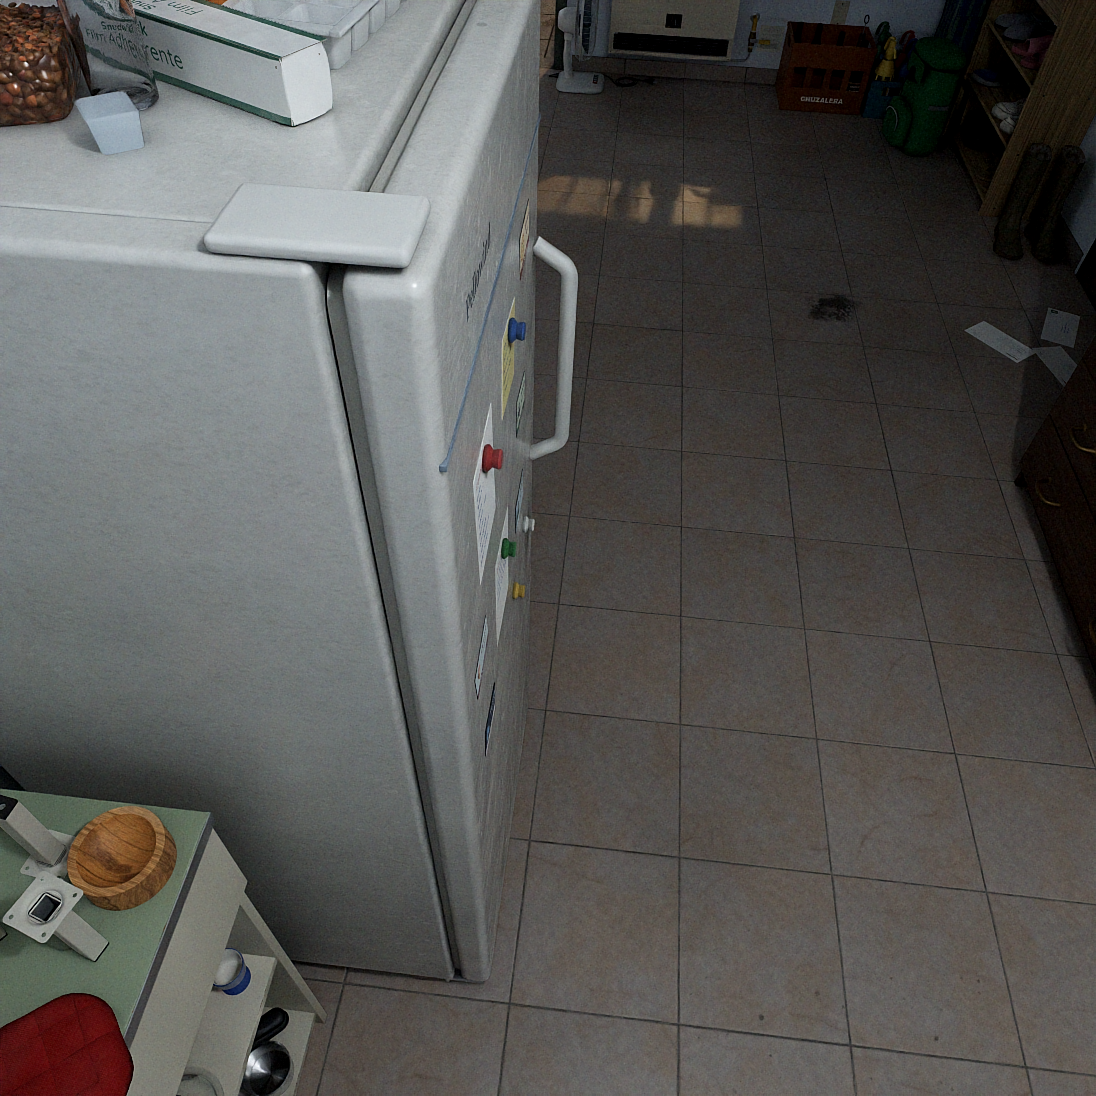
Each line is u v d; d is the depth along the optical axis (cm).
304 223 47.8
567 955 163.6
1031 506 246.4
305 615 72.1
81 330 51.9
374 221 48.2
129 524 65.5
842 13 415.5
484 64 67.7
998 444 263.7
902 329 302.5
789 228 346.6
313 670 78.6
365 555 65.7
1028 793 188.1
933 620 218.6
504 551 98.9
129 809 86.5
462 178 56.2
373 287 47.8
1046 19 360.8
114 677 83.5
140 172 53.7
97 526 66.1
